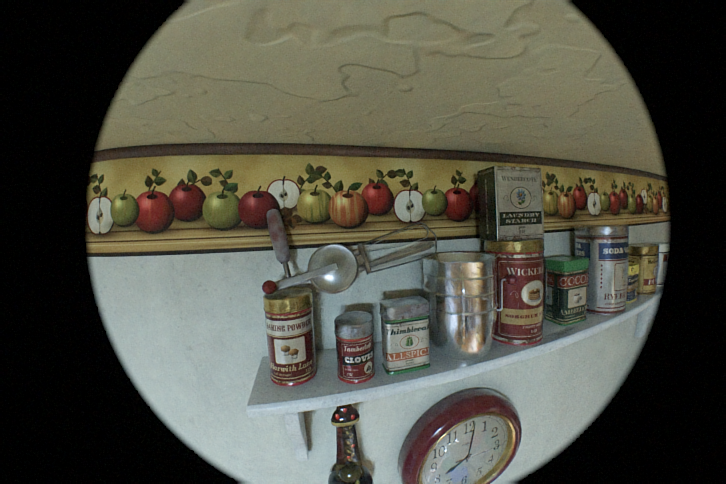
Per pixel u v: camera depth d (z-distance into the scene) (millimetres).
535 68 203
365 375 325
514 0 130
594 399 616
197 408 361
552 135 384
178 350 357
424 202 468
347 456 369
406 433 456
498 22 151
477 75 219
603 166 594
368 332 329
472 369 345
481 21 152
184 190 364
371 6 140
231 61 181
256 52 175
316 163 418
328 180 423
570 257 483
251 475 377
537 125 342
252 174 392
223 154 378
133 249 342
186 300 363
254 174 392
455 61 199
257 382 319
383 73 216
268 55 180
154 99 217
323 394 298
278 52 178
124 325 334
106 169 328
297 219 409
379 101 269
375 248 443
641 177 672
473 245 496
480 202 452
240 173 387
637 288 518
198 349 366
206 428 362
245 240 388
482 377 501
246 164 389
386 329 340
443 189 479
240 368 382
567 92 242
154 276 351
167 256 357
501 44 174
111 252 331
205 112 263
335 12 143
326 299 420
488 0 133
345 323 329
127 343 333
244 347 385
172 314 357
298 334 321
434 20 153
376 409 441
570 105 272
